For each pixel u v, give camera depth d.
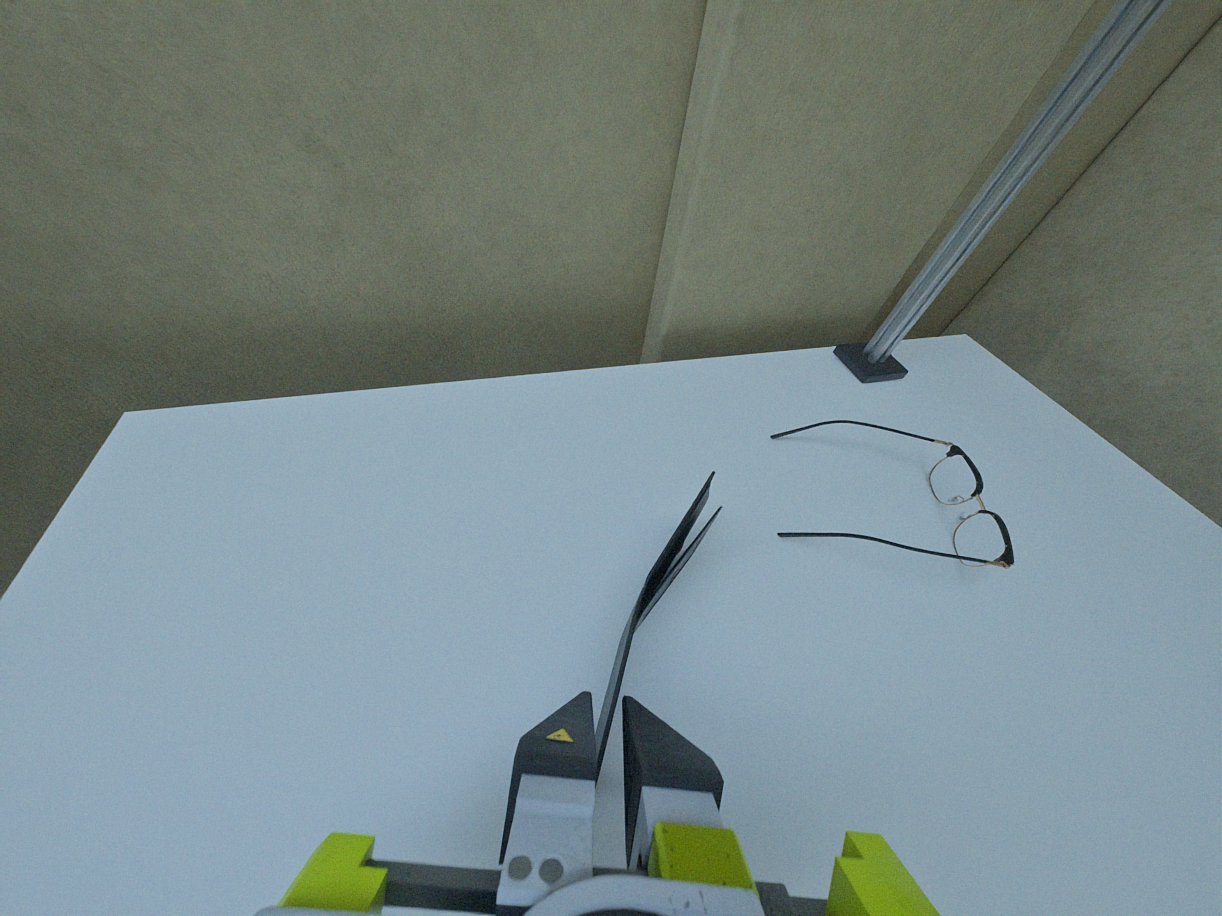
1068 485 0.374
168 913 0.165
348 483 0.299
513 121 0.307
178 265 0.321
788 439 0.375
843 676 0.248
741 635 0.258
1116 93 0.421
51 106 0.243
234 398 0.424
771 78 0.289
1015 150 0.302
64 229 0.287
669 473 0.335
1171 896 0.199
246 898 0.169
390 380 0.458
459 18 0.259
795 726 0.229
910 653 0.261
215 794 0.188
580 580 0.270
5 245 0.285
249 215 0.308
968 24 0.296
